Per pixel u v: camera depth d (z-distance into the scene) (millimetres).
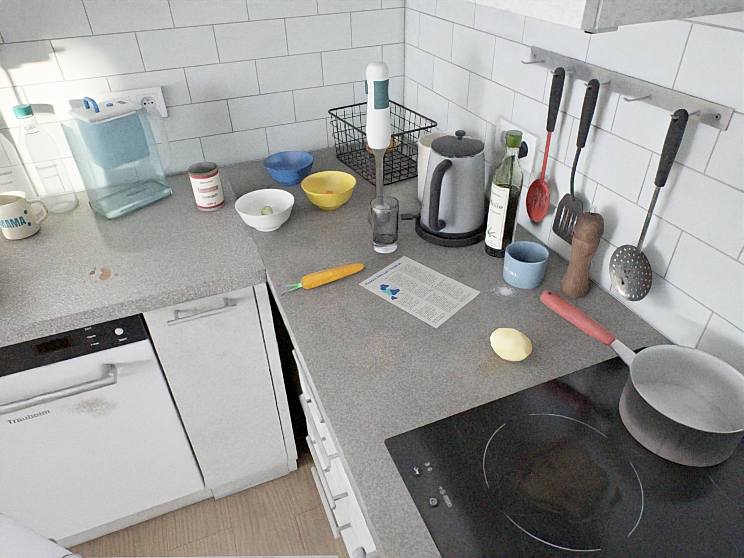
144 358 1204
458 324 979
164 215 1362
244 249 1215
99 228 1313
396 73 1669
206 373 1299
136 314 1130
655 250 913
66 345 1105
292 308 1030
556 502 679
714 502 674
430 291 1064
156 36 1362
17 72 1291
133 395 1250
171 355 1229
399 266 1141
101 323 1110
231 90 1506
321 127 1671
